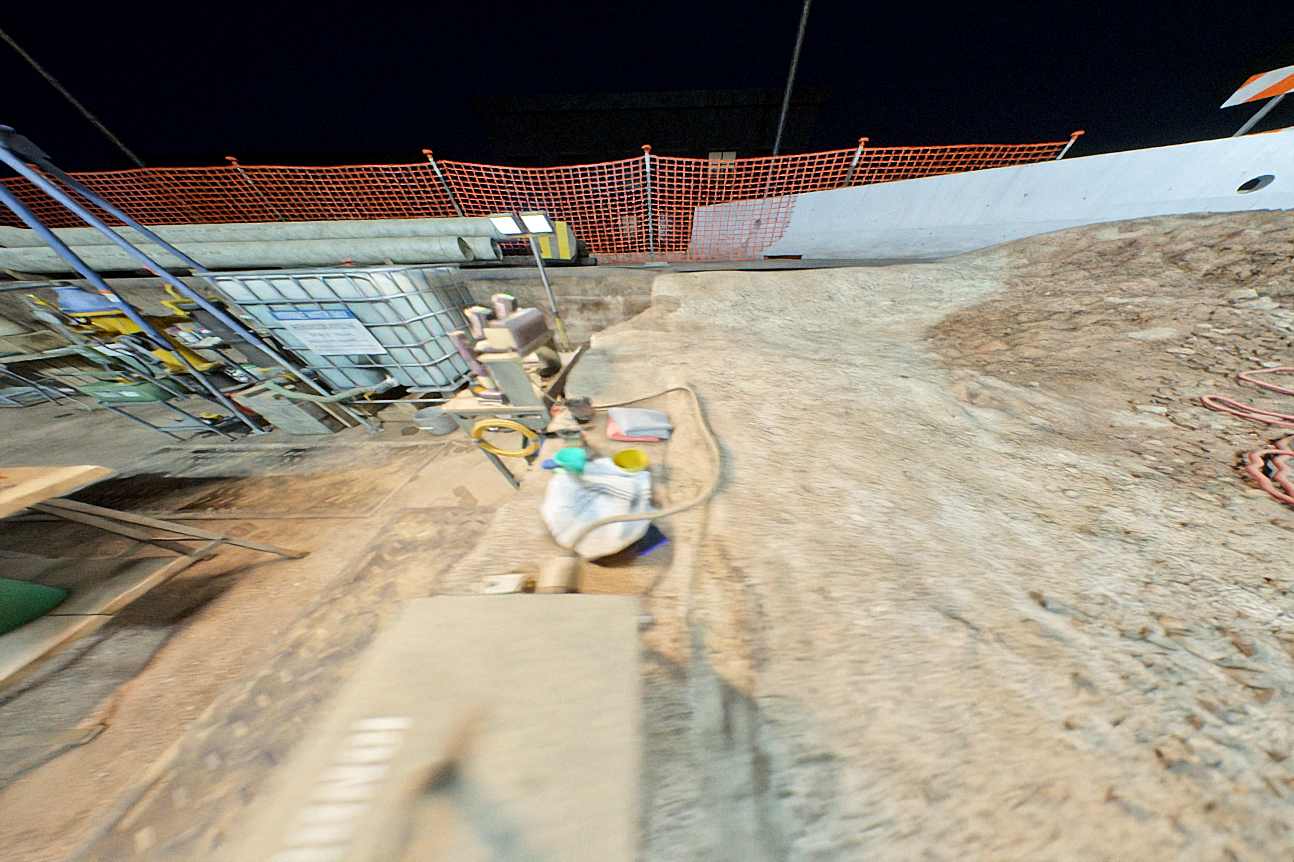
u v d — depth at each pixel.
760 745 0.267
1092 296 1.432
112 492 1.831
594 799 0.175
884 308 1.771
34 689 0.984
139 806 0.766
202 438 2.383
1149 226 1.620
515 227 1.944
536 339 1.089
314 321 1.777
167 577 1.067
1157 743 0.256
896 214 3.010
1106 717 0.269
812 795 0.228
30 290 3.020
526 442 1.556
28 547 1.487
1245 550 0.422
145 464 2.082
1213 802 0.227
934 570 0.393
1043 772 0.238
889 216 3.049
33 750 0.859
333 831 0.163
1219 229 1.474
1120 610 0.362
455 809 0.166
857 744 0.251
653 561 0.559
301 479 1.899
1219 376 0.872
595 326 3.271
